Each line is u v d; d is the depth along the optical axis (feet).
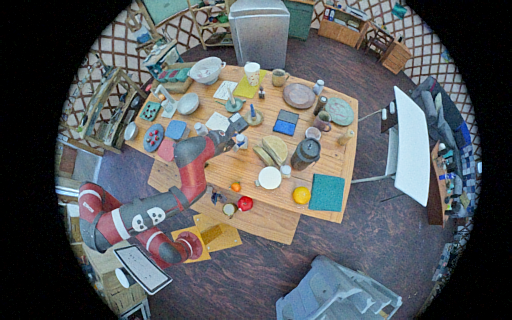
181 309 3.434
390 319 2.602
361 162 4.857
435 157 3.518
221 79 2.747
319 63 5.967
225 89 2.672
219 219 3.083
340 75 5.808
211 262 4.133
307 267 4.094
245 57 4.946
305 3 3.698
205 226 4.378
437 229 3.881
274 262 4.161
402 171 2.254
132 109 5.634
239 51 4.624
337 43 6.596
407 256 3.819
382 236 4.204
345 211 4.492
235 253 4.230
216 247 4.226
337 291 1.725
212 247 4.222
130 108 5.669
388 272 3.751
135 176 4.781
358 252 4.129
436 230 3.879
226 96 2.626
